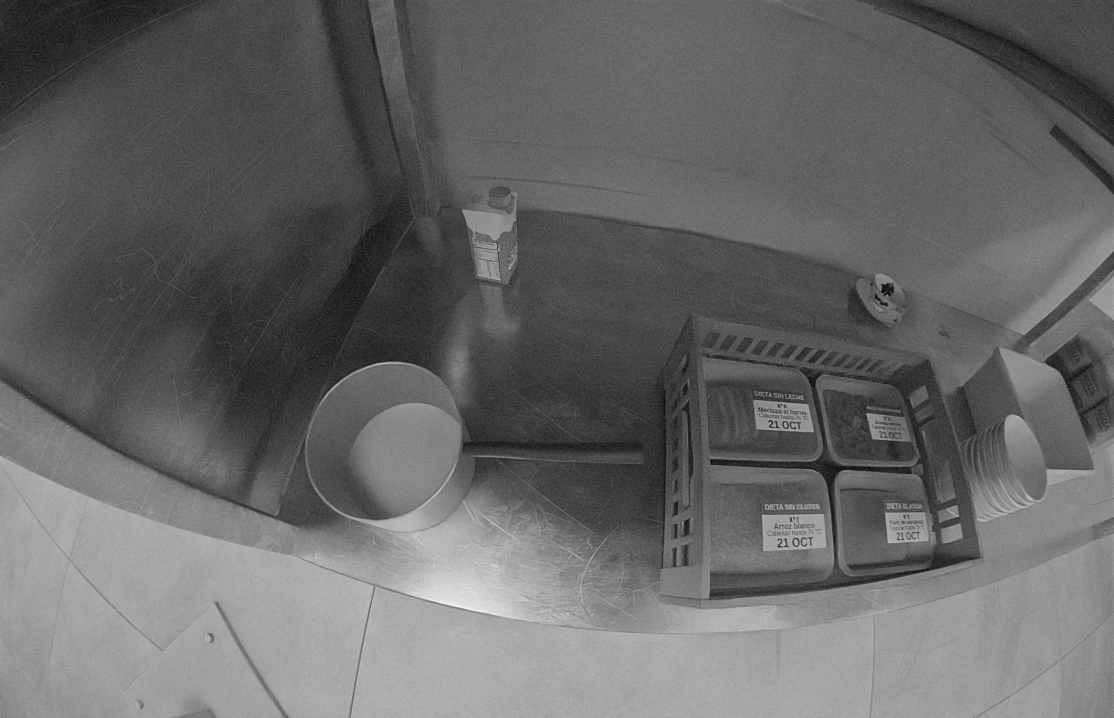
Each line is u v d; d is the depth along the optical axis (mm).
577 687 434
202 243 264
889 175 514
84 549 389
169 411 246
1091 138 105
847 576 343
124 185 162
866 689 387
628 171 649
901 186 521
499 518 392
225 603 431
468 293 564
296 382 454
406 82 444
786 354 530
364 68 437
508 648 464
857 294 599
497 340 519
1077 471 278
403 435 434
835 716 370
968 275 623
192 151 221
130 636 332
